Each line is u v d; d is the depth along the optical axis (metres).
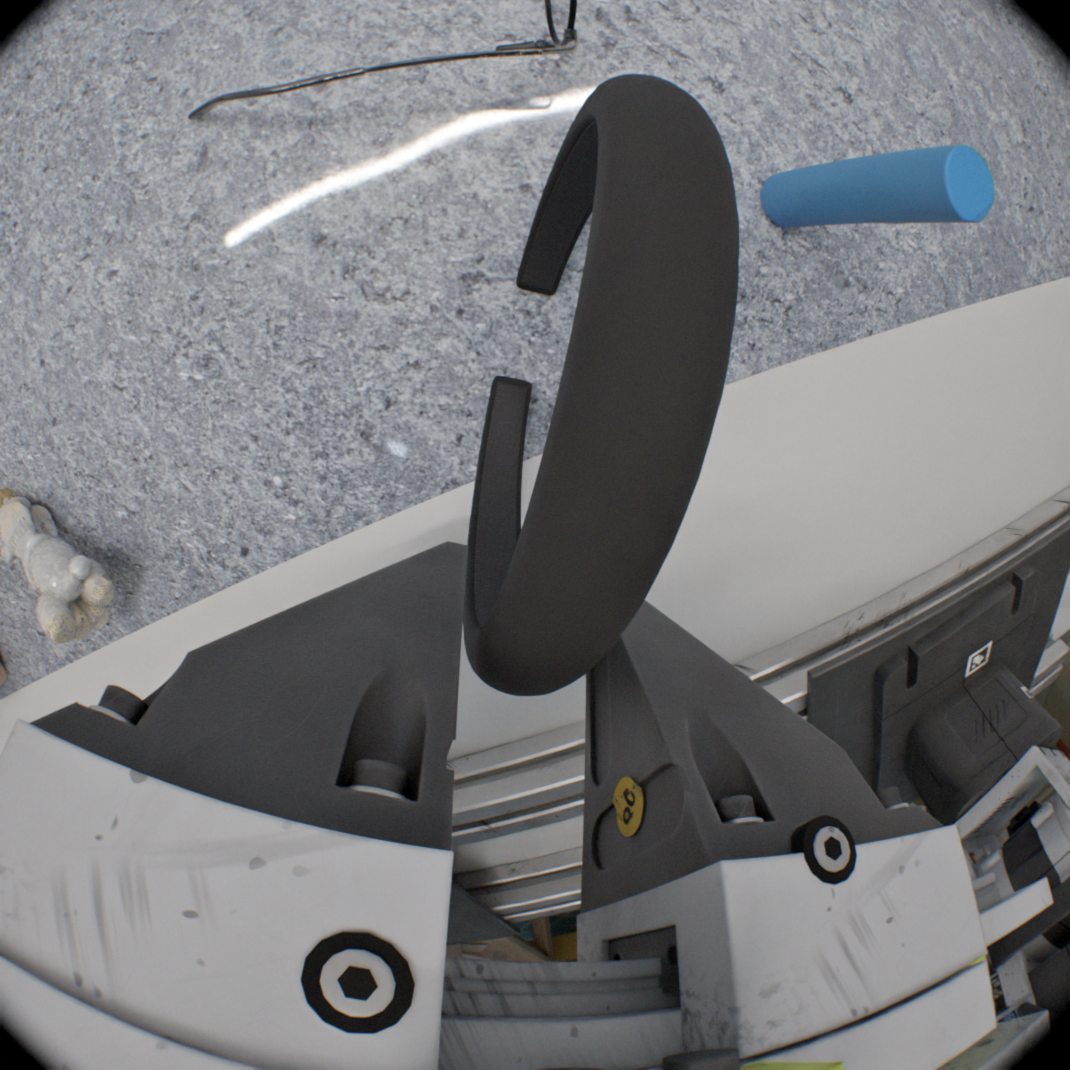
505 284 0.178
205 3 0.104
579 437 0.050
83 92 0.109
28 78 0.095
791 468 0.224
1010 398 0.212
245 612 0.238
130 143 0.128
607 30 0.131
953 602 0.218
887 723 0.243
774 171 0.159
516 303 0.182
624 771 0.067
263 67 0.125
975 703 0.227
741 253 0.176
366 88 0.136
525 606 0.061
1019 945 0.114
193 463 0.198
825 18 0.122
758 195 0.164
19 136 0.109
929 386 0.208
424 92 0.140
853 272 0.180
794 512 0.236
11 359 0.159
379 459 0.206
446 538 0.227
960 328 0.193
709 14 0.126
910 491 0.236
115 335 0.166
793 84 0.140
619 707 0.075
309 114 0.138
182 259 0.157
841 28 0.123
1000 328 0.192
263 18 0.114
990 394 0.211
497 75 0.139
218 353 0.178
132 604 0.229
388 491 0.213
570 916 2.216
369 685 0.055
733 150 0.156
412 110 0.143
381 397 0.194
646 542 0.053
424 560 0.087
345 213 0.159
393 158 0.151
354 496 0.213
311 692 0.051
